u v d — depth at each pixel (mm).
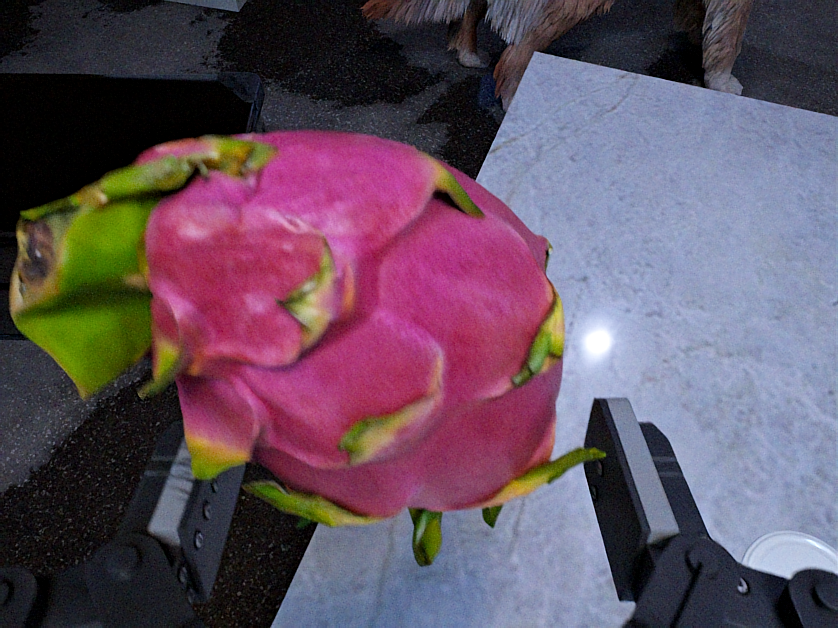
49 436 1257
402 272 97
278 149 97
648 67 1848
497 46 1906
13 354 1356
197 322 87
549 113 593
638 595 123
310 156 97
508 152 567
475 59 1823
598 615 366
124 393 1306
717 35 1653
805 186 542
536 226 521
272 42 1924
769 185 543
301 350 89
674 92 608
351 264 90
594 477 147
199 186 86
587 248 508
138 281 89
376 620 366
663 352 458
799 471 411
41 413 1283
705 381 445
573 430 427
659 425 428
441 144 1685
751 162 558
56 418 1277
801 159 559
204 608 1089
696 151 565
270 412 99
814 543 384
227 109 1237
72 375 95
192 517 119
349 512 122
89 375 97
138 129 1208
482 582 376
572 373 449
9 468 1223
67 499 1190
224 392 99
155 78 1288
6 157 1171
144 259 87
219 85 1275
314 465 106
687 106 597
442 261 101
